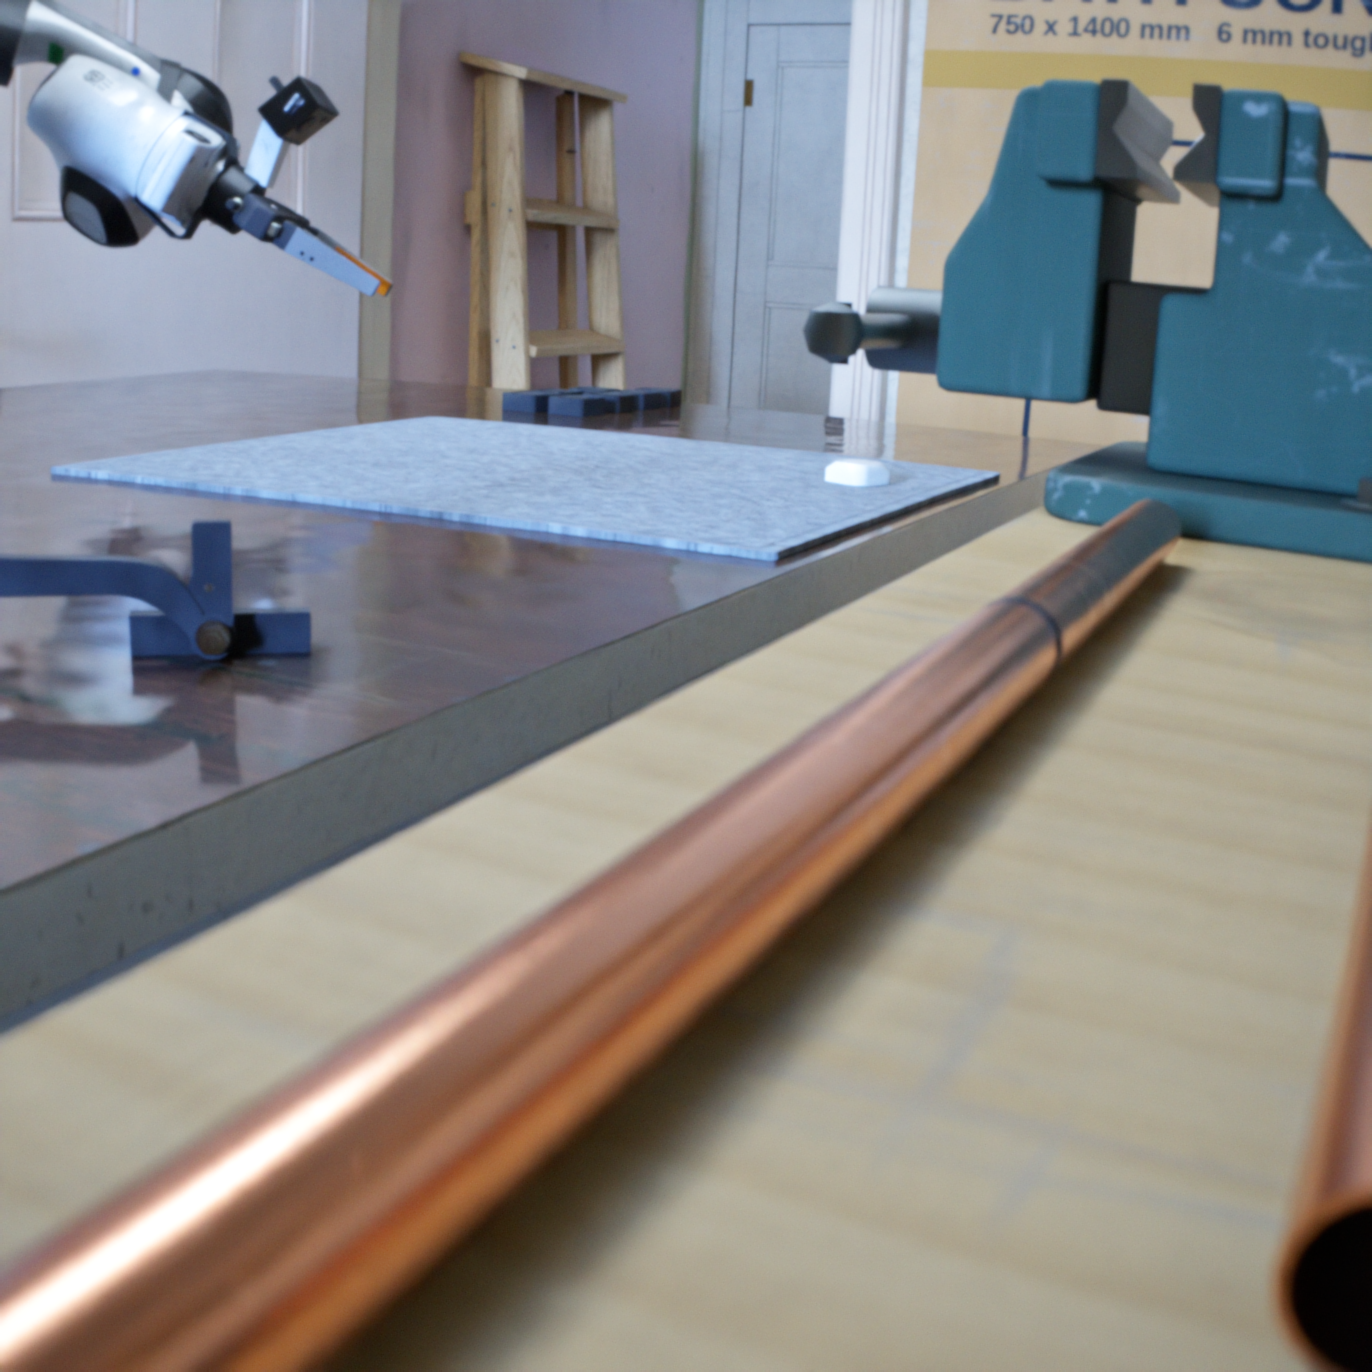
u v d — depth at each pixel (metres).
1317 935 0.155
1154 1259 0.100
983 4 1.722
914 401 1.846
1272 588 0.351
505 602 0.531
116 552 0.593
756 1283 0.097
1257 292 0.426
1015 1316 0.094
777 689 0.241
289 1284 0.077
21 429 1.015
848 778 0.156
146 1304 0.070
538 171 2.987
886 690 0.184
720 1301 0.095
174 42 1.840
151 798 0.326
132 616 0.437
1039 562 0.365
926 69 1.765
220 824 0.329
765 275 3.605
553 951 0.110
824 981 0.141
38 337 1.750
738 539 0.656
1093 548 0.294
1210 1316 0.094
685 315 3.698
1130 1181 0.110
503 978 0.105
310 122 1.209
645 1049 0.112
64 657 0.436
